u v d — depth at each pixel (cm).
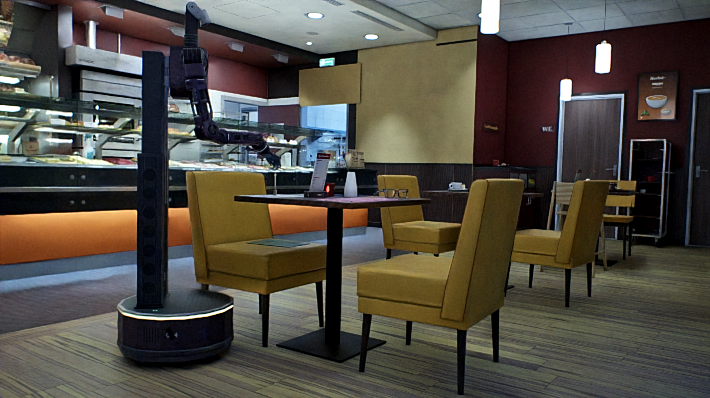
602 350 286.1
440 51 839.3
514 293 421.1
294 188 634.1
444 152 840.1
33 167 420.3
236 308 354.1
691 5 693.0
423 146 860.4
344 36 840.5
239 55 934.8
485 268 225.6
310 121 1151.5
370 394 221.6
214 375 237.8
